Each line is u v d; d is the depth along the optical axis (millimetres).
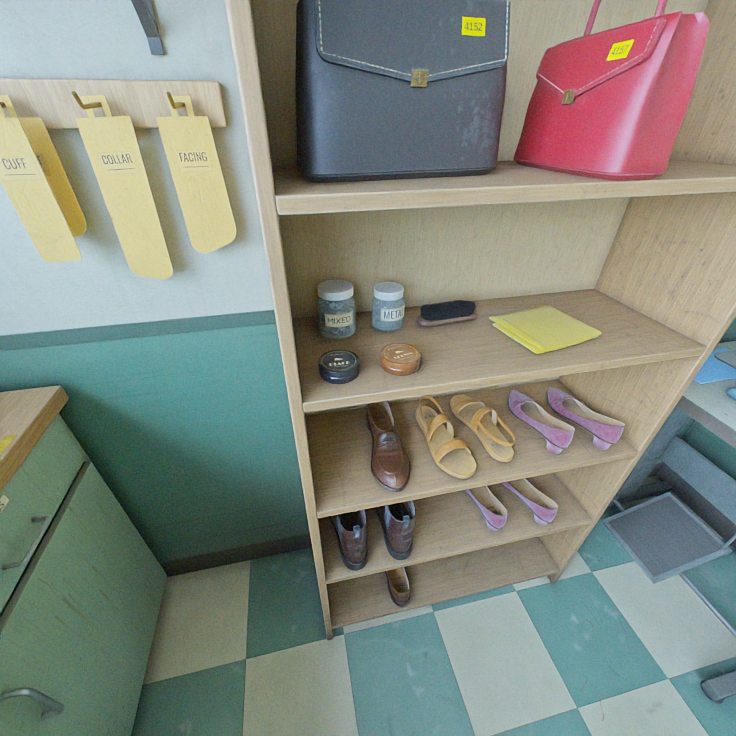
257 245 702
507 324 732
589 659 1074
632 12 603
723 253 639
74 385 789
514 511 1048
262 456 1035
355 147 439
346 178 461
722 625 1144
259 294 759
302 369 628
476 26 416
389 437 813
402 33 398
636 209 785
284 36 530
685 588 1235
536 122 565
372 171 459
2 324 687
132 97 530
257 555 1317
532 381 1074
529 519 1027
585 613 1174
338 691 1018
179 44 521
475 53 426
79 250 592
